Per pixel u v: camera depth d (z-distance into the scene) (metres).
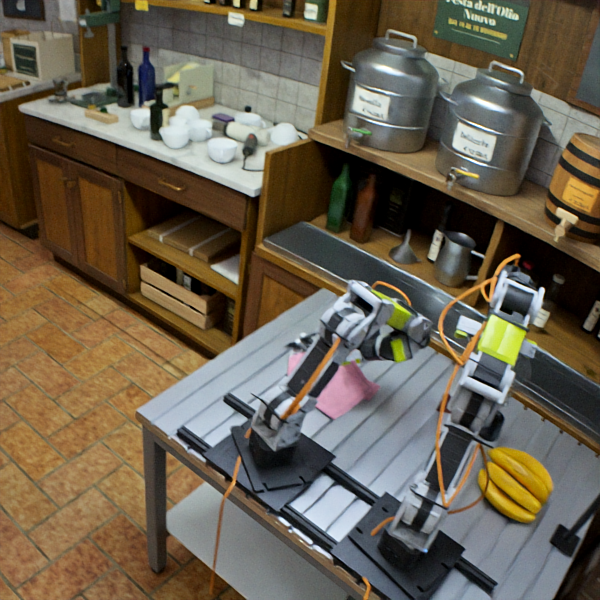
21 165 2.918
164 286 2.544
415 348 1.193
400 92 1.494
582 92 1.295
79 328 2.733
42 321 2.769
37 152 2.548
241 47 2.097
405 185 1.846
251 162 1.912
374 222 1.989
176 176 1.997
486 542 1.122
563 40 1.252
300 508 1.181
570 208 1.288
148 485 1.560
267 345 1.510
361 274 1.765
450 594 1.048
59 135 2.351
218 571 1.650
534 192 1.536
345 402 1.372
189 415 1.346
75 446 2.258
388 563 1.056
